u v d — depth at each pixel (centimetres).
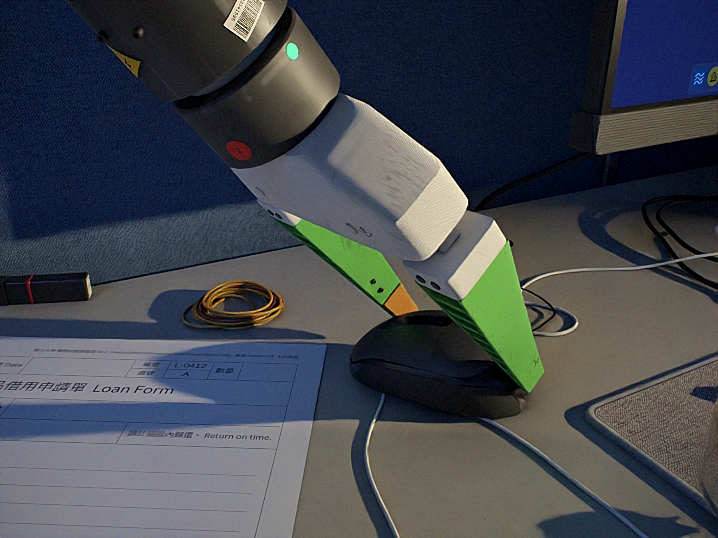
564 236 56.2
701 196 61.2
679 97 39.5
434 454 30.9
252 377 36.6
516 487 29.0
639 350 39.4
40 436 32.0
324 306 44.5
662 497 28.4
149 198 49.9
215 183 51.9
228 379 36.4
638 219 60.0
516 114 63.8
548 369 37.5
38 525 26.9
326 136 22.8
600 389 35.7
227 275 48.9
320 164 22.5
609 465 30.3
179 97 21.7
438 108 59.3
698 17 37.7
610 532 26.7
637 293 46.3
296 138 23.1
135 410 33.9
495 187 66.0
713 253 49.4
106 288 46.9
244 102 21.8
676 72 38.5
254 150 23.2
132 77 46.2
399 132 22.9
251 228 54.8
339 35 52.3
